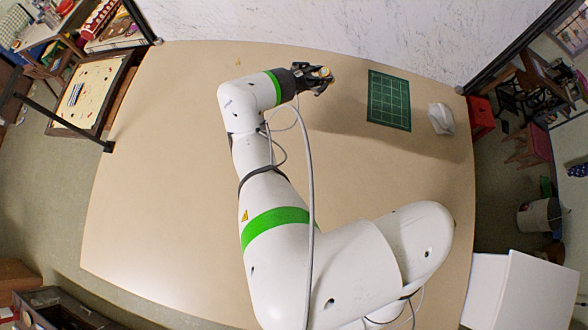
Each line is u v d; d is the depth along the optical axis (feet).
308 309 0.659
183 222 2.619
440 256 0.761
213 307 2.406
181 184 2.719
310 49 3.189
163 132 2.871
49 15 3.047
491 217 4.973
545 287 1.764
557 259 4.140
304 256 0.786
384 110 2.962
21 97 1.168
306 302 0.665
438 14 1.946
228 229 2.612
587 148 3.421
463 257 2.536
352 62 3.148
